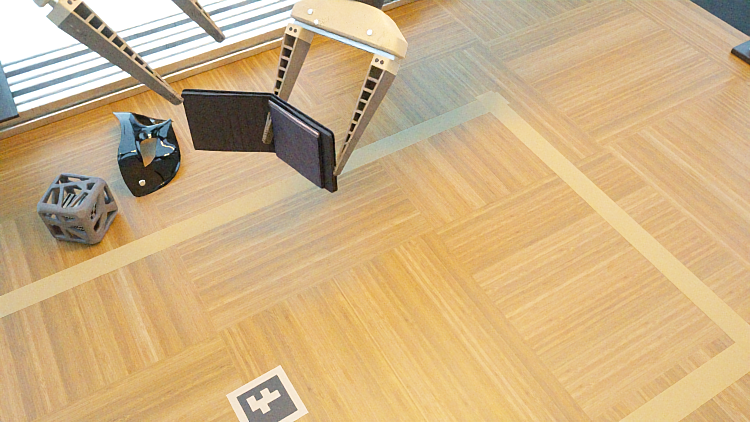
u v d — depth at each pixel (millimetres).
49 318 824
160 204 948
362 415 741
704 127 1053
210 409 746
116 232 914
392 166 997
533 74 1143
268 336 807
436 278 863
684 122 1061
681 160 1004
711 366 779
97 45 593
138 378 771
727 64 1160
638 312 828
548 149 1020
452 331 811
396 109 1083
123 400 753
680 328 813
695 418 738
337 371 776
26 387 763
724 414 741
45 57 1110
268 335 808
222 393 758
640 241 902
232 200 953
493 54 1180
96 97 1079
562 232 913
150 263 879
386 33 664
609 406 747
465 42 1204
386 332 810
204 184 973
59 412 744
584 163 1001
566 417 739
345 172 989
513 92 1111
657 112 1077
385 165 998
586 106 1087
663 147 1023
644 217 930
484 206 944
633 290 850
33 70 1087
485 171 990
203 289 852
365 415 741
